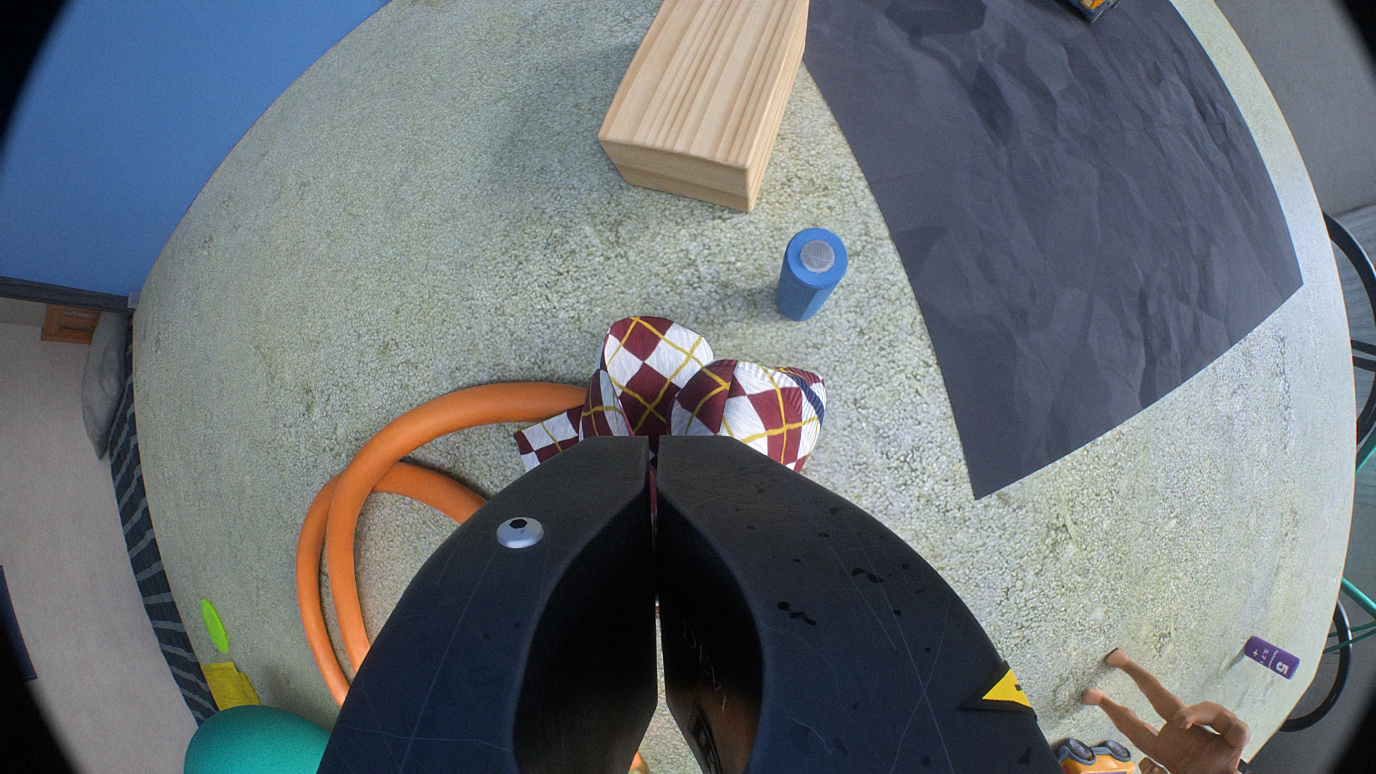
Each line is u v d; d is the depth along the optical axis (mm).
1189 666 148
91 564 462
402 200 215
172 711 552
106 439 620
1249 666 131
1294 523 133
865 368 185
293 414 222
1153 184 165
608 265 199
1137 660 158
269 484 226
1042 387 175
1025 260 177
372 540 212
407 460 209
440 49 218
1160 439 164
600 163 201
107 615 452
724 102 149
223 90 189
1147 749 96
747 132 147
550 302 201
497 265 205
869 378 185
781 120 192
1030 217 177
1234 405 154
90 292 195
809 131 190
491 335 205
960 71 181
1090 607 166
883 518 182
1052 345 174
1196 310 161
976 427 178
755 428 123
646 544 73
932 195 183
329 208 224
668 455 80
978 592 176
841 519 57
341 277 219
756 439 122
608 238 199
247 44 170
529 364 202
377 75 225
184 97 158
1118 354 169
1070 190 174
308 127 233
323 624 212
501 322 204
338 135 227
